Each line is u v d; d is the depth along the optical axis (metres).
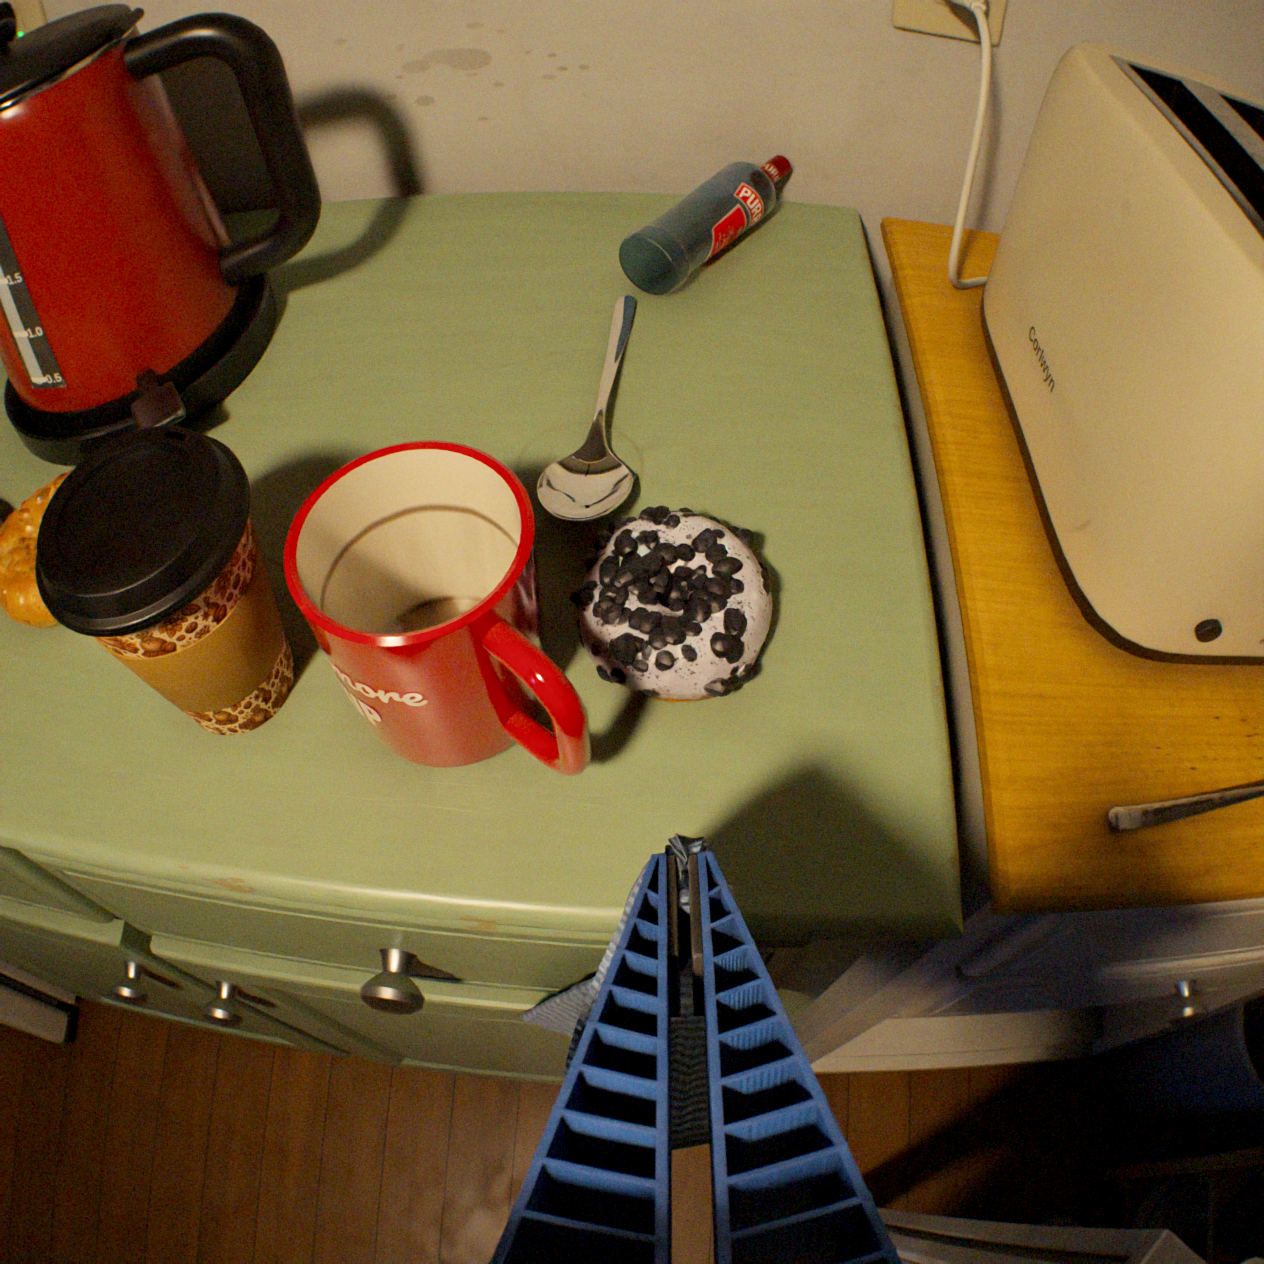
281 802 0.345
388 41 0.478
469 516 0.337
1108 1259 0.323
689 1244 0.968
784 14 0.453
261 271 0.444
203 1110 1.040
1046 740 0.356
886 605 0.390
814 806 0.344
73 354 0.391
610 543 0.373
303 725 0.362
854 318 0.489
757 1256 0.104
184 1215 0.957
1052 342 0.380
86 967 0.690
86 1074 1.049
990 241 0.540
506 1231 0.103
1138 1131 1.002
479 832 0.339
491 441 0.440
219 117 0.518
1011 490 0.425
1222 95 0.320
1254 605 0.323
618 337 0.471
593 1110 0.137
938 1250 0.516
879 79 0.485
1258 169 0.279
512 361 0.470
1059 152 0.347
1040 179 0.372
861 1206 0.104
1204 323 0.259
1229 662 0.362
